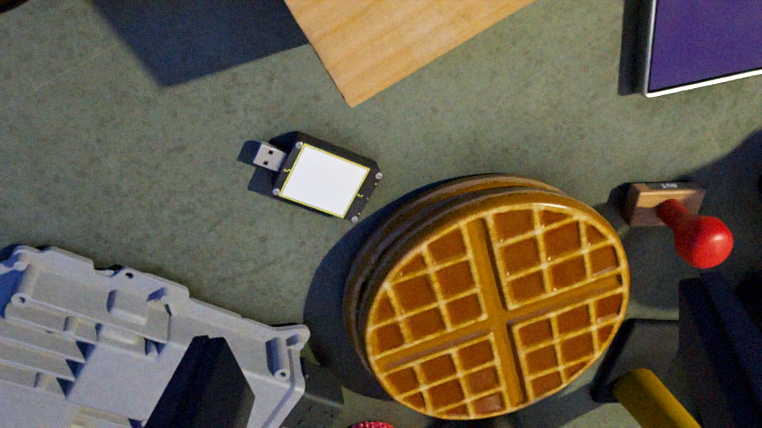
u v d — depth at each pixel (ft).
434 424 1.728
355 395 1.618
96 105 1.137
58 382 1.322
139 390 1.325
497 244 1.289
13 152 1.152
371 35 0.857
